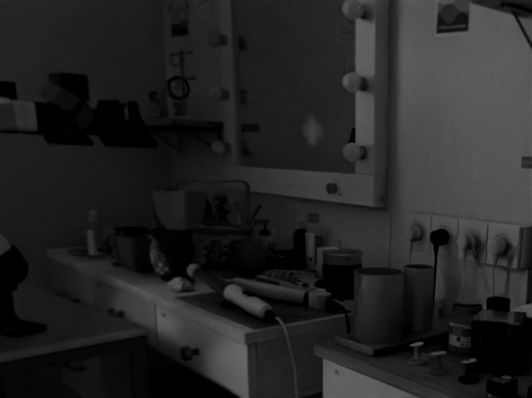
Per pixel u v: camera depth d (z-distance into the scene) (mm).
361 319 1057
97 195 2293
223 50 1985
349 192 1635
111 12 2225
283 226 1958
